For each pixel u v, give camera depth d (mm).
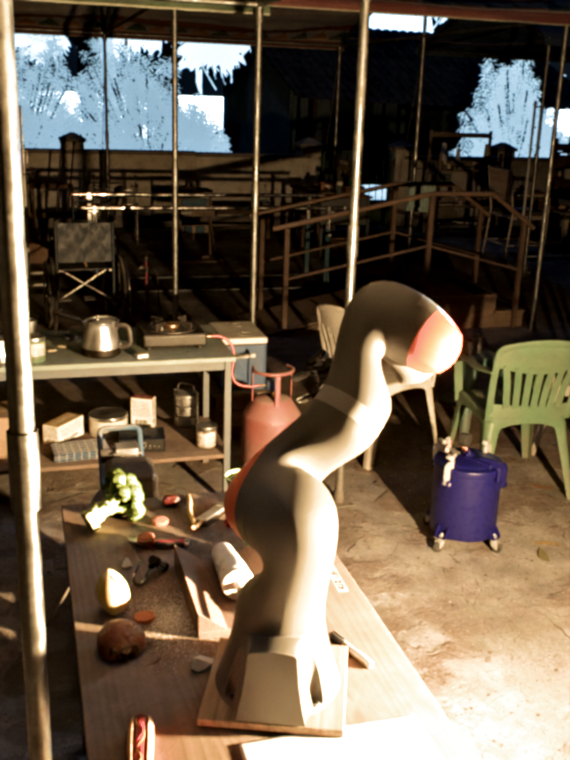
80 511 2497
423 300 1697
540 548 4097
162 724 1671
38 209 12702
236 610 1706
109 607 1982
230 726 1658
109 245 7390
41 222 12755
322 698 1699
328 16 11373
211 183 13270
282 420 4471
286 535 1571
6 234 1404
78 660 1849
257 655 1608
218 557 2137
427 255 7663
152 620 1987
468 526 3999
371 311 1686
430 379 5097
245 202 13493
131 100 14262
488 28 8519
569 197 14991
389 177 14049
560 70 7426
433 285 8290
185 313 8198
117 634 1846
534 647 3359
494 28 8417
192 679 1802
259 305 8219
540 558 4019
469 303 7955
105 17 11166
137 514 2408
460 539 4021
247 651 1665
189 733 1651
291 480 1612
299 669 1640
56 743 2777
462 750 1633
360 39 3853
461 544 4119
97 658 1857
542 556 4025
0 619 3408
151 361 4082
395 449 5203
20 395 1483
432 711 1735
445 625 3479
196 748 1614
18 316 1445
